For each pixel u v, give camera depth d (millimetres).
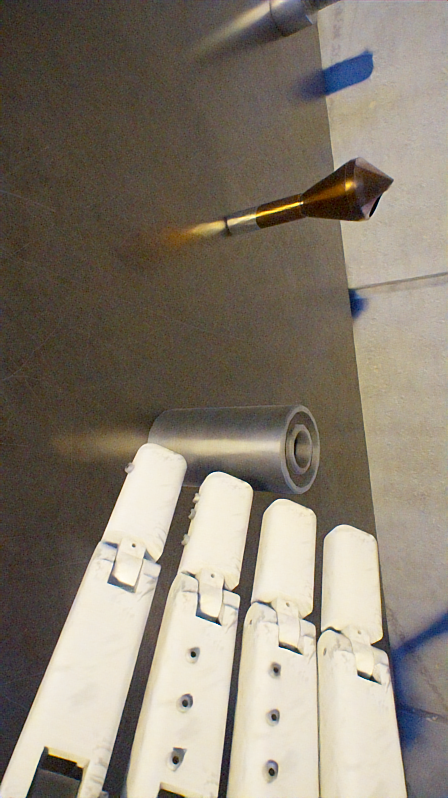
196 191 254
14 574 165
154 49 232
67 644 95
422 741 507
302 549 135
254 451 187
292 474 192
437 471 440
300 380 342
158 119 232
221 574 123
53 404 180
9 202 168
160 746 89
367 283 436
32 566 170
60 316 184
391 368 441
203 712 96
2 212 166
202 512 131
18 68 173
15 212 170
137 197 219
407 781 527
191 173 251
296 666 111
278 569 128
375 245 425
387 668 121
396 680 507
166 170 235
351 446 415
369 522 443
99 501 195
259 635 115
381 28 388
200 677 101
